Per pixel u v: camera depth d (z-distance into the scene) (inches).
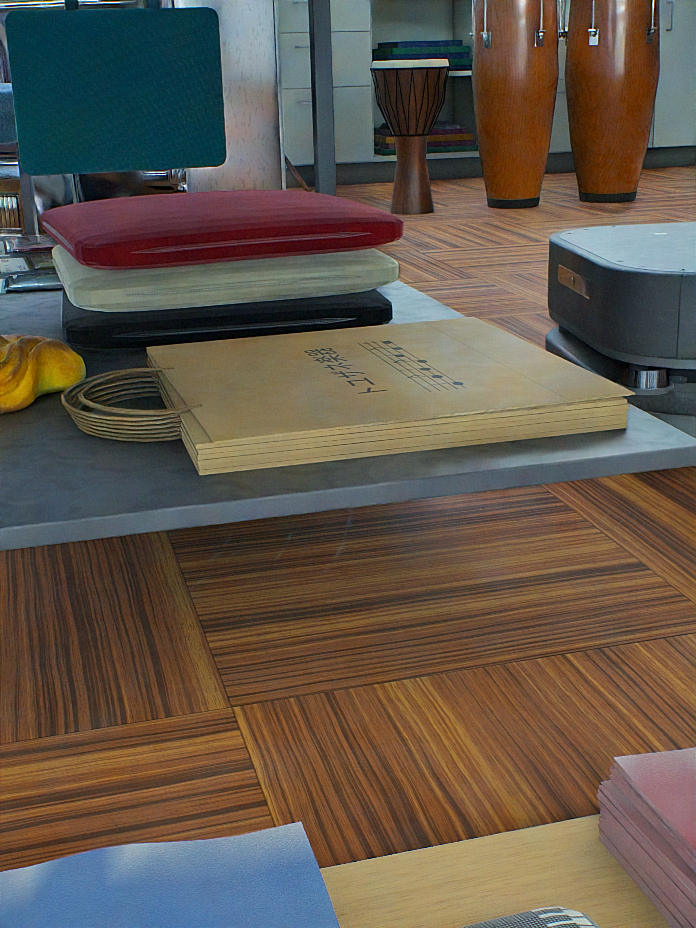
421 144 156.78
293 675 40.94
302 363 42.02
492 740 36.73
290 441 34.36
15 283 62.88
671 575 47.84
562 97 199.91
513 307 98.91
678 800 26.26
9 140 88.65
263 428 34.75
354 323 49.34
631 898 26.61
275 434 34.16
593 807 33.34
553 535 52.13
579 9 157.37
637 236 66.99
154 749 36.77
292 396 37.95
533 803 33.59
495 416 35.86
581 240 66.15
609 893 26.79
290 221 48.36
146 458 35.52
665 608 45.04
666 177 194.61
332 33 187.14
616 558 49.59
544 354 42.30
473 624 44.22
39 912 23.36
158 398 41.83
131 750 36.75
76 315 48.76
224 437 34.02
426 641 43.04
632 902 26.48
